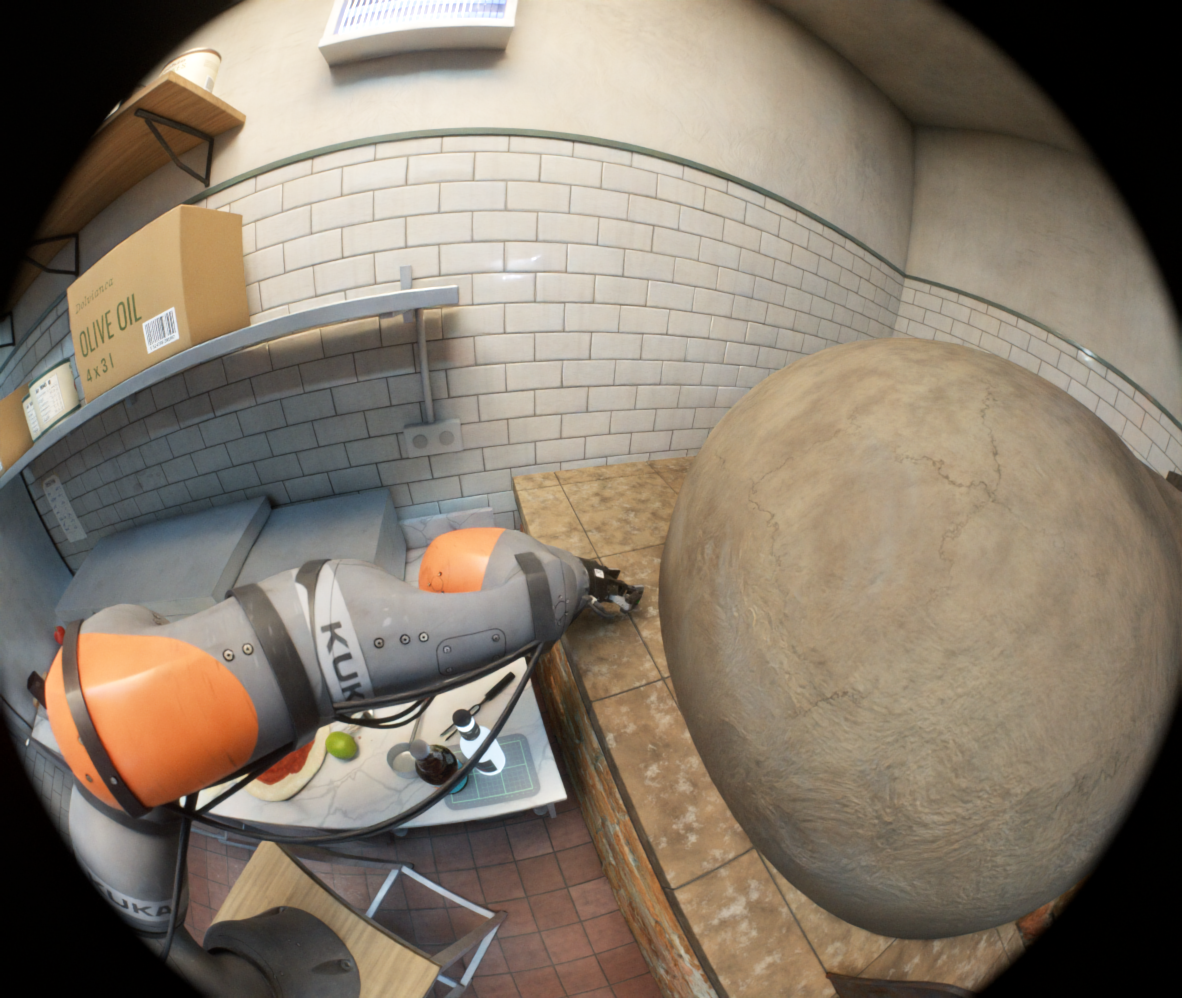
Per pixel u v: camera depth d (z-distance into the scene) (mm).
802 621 300
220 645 135
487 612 282
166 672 93
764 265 875
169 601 403
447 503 1017
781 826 260
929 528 226
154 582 419
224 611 153
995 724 123
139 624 107
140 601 366
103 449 398
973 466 211
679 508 646
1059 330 409
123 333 210
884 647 224
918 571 222
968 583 183
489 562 335
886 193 763
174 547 518
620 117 530
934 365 310
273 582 202
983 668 149
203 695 109
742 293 917
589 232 707
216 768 100
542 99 462
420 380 791
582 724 676
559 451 1047
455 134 462
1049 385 199
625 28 336
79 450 324
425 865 829
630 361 951
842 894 175
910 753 173
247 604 167
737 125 577
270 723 147
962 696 156
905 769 171
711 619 420
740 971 151
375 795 453
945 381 279
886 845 154
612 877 755
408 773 477
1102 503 93
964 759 133
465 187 557
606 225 706
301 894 246
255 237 419
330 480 839
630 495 955
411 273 627
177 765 74
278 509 764
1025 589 140
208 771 93
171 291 242
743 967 155
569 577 361
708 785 380
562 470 1044
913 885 113
